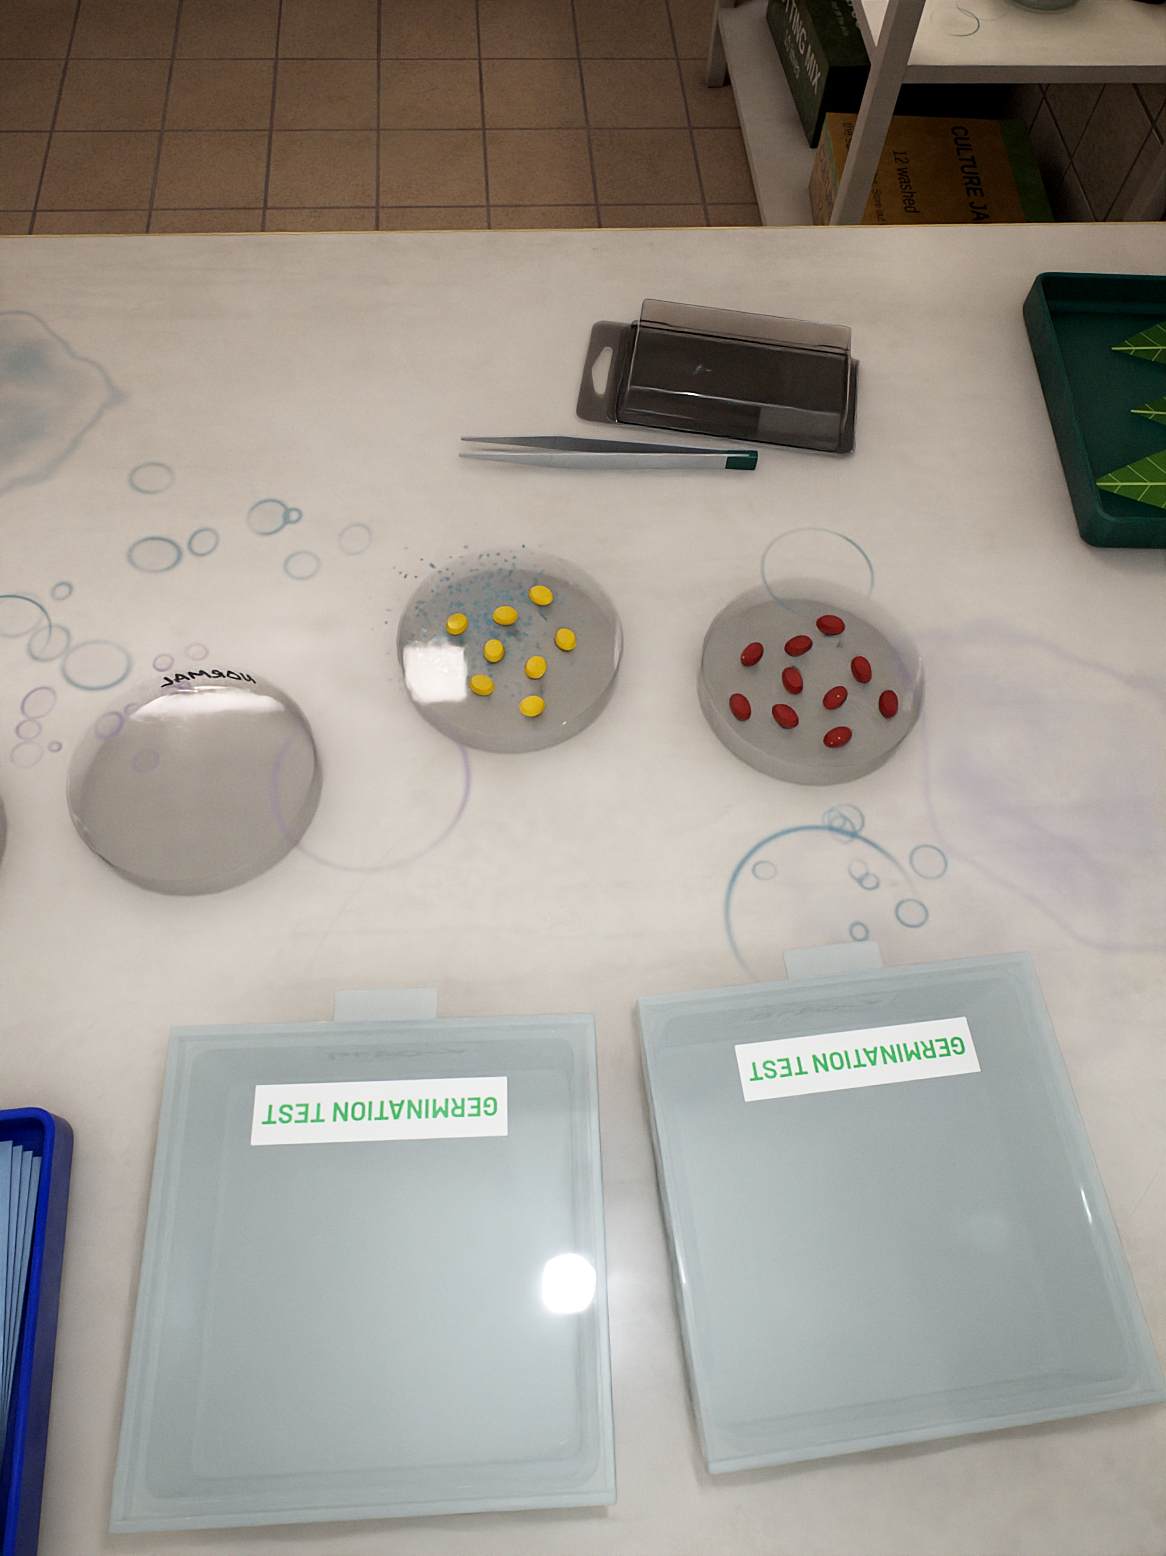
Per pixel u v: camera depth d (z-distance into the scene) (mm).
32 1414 304
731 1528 314
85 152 1920
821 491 485
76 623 437
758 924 395
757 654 435
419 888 395
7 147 1917
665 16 2182
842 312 536
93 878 391
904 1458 323
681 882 400
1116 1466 325
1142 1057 380
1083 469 475
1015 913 401
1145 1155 365
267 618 443
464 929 389
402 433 489
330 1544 307
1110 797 424
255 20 2113
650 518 474
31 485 467
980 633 456
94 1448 315
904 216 1549
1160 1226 355
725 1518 315
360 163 1942
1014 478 494
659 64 2110
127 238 536
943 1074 323
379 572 455
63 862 393
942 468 495
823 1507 317
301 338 512
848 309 538
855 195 1336
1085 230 572
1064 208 1638
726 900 398
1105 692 445
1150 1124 370
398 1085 314
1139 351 527
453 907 392
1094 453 499
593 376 510
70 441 478
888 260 555
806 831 412
